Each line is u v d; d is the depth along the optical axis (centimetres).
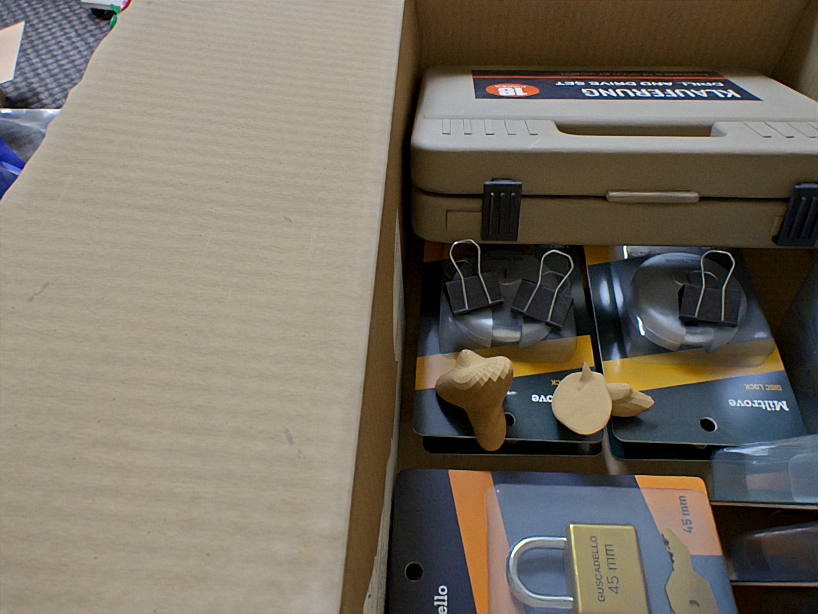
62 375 20.8
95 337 21.8
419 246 49.5
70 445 19.3
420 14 50.7
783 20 49.9
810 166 34.7
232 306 23.4
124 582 17.0
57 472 18.7
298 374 21.9
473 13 50.6
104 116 29.2
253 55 33.8
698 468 37.2
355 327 23.4
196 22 35.1
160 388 20.9
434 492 34.0
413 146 36.6
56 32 220.4
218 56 33.3
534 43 52.5
